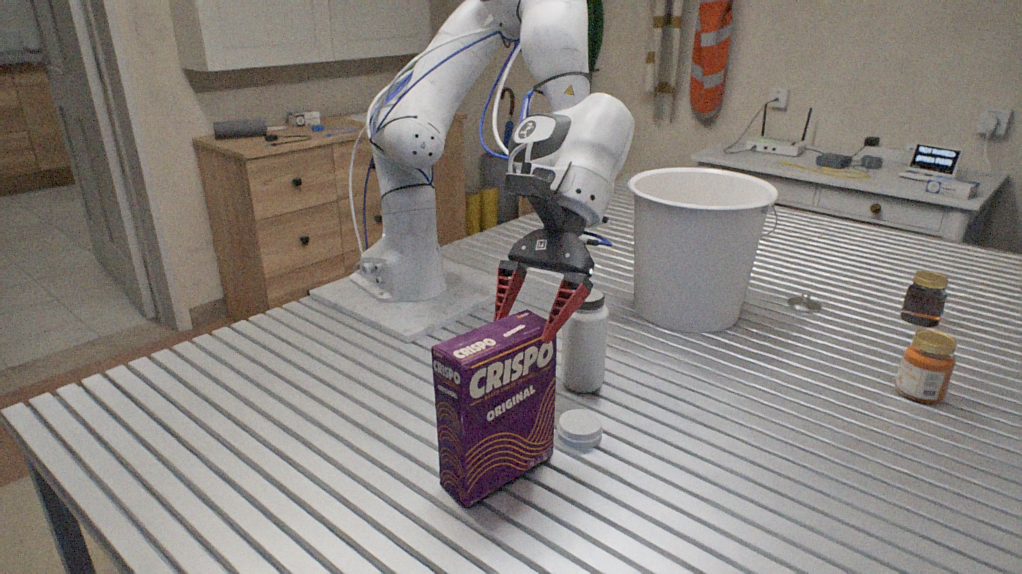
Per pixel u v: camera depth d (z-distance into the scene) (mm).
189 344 1253
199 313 2887
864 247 1733
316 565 778
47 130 4665
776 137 2871
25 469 2051
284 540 813
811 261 1644
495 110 1171
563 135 926
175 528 830
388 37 2962
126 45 2404
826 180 2285
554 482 909
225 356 1213
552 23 1050
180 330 2857
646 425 1028
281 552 796
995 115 2304
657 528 833
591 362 1077
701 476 925
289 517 848
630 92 3277
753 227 1220
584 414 1012
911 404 1089
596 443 981
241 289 2793
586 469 934
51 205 4484
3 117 4462
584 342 1061
